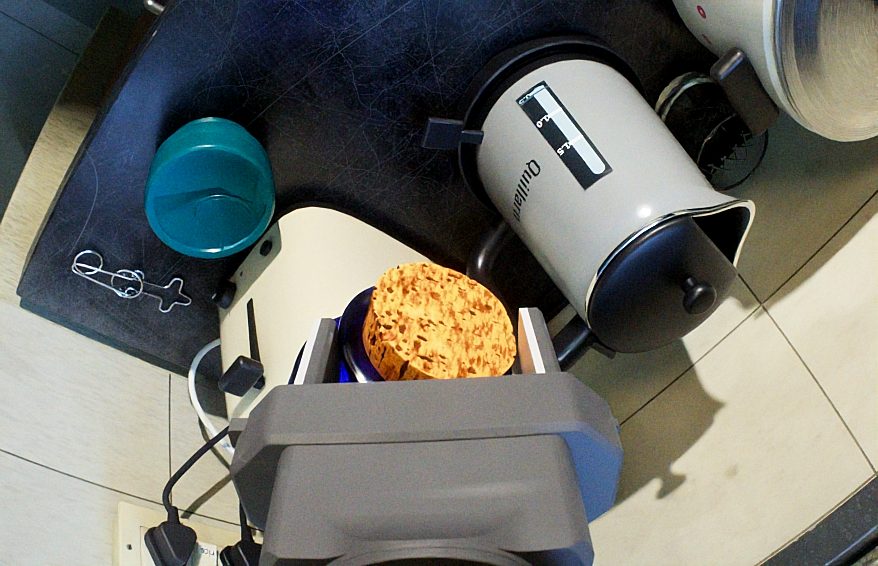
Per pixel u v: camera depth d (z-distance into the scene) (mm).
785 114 617
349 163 549
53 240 509
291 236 524
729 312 593
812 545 259
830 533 255
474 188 574
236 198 472
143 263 554
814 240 549
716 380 577
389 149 550
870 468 434
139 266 555
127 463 534
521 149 473
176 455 585
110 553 456
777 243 579
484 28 497
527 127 473
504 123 493
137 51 460
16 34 1066
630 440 620
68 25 1100
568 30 515
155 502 529
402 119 534
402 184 577
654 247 384
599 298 404
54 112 773
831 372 493
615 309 411
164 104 465
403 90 516
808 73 380
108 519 478
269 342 477
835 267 523
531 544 149
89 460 503
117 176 491
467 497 163
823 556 253
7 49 1078
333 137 528
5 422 456
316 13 453
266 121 501
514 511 158
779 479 493
